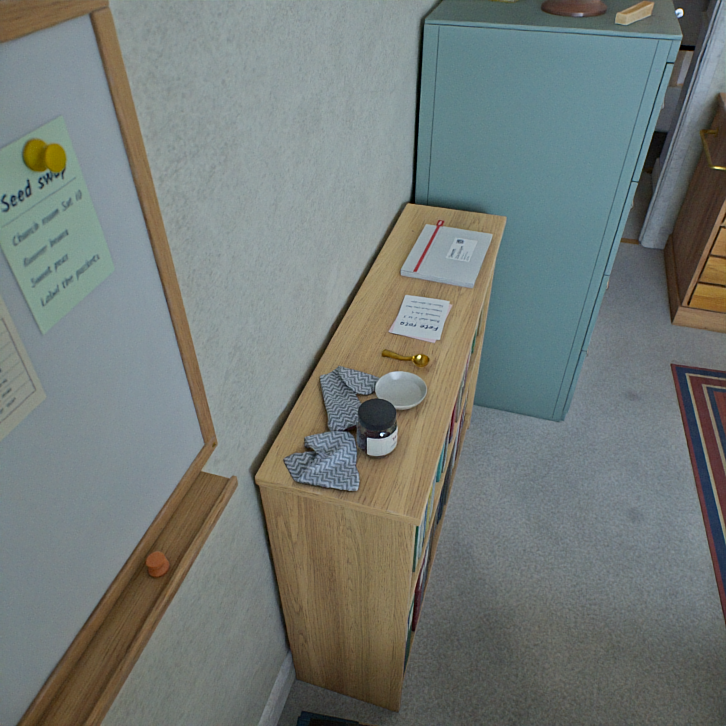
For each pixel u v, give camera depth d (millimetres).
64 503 592
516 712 1553
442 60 1621
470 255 1548
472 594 1792
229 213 824
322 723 1482
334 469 1046
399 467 1055
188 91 681
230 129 784
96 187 550
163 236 654
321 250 1212
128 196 595
